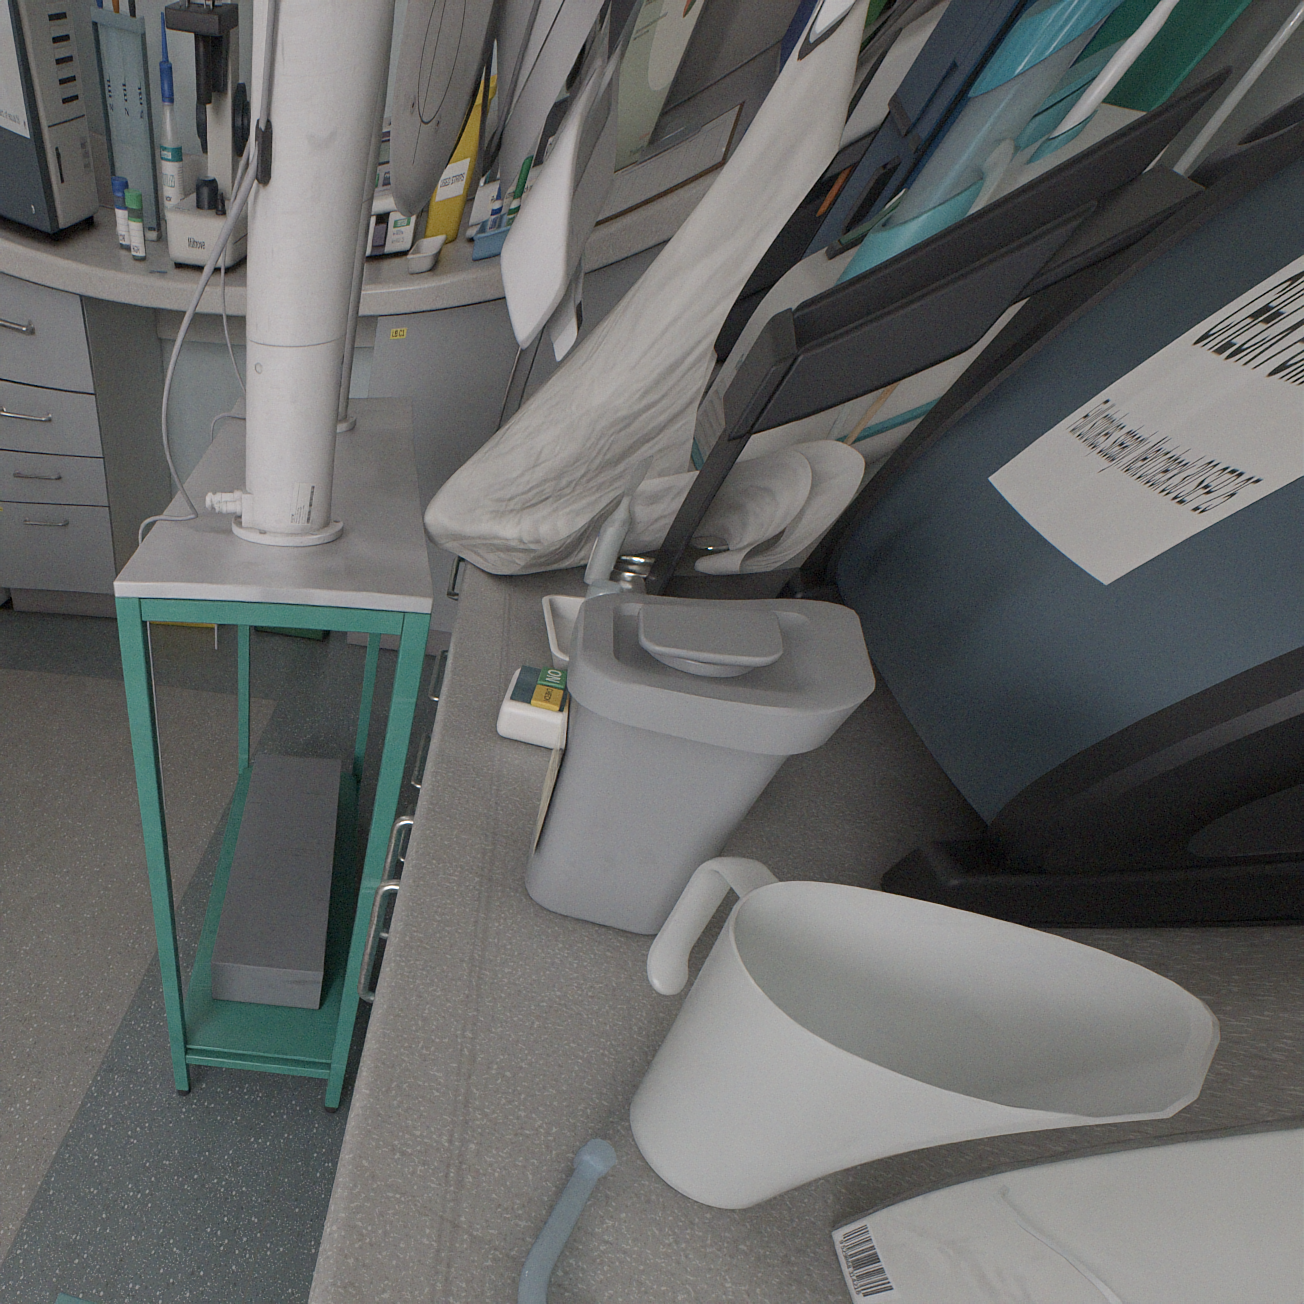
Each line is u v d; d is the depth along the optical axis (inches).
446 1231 11.62
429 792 19.08
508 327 73.23
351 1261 11.33
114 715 90.38
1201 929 15.52
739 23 82.69
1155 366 19.36
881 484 23.33
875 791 19.21
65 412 87.00
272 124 23.43
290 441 27.04
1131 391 19.26
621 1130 12.73
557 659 22.92
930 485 21.78
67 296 80.86
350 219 24.38
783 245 61.74
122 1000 61.37
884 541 22.07
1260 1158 8.38
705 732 11.62
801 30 75.03
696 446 34.34
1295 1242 8.16
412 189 32.20
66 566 101.87
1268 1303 8.18
